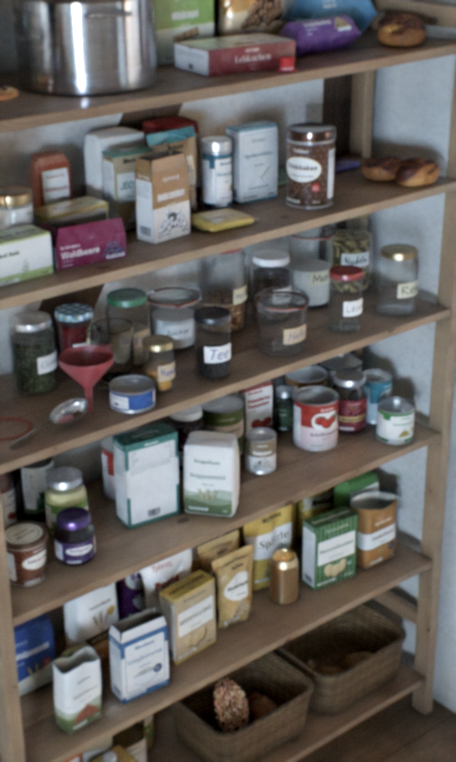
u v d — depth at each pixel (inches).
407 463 119.44
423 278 110.84
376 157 111.31
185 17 89.52
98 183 90.06
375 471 123.54
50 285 78.38
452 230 103.03
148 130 92.45
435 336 107.97
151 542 93.92
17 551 87.16
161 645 97.92
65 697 93.06
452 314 105.81
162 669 98.92
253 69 86.36
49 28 77.16
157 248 85.30
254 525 109.13
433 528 115.19
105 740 103.39
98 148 88.97
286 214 92.63
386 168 99.87
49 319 88.86
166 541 94.02
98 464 103.17
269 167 95.63
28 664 97.90
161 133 89.84
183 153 86.10
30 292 77.23
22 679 98.10
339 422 110.02
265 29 94.27
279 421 110.51
